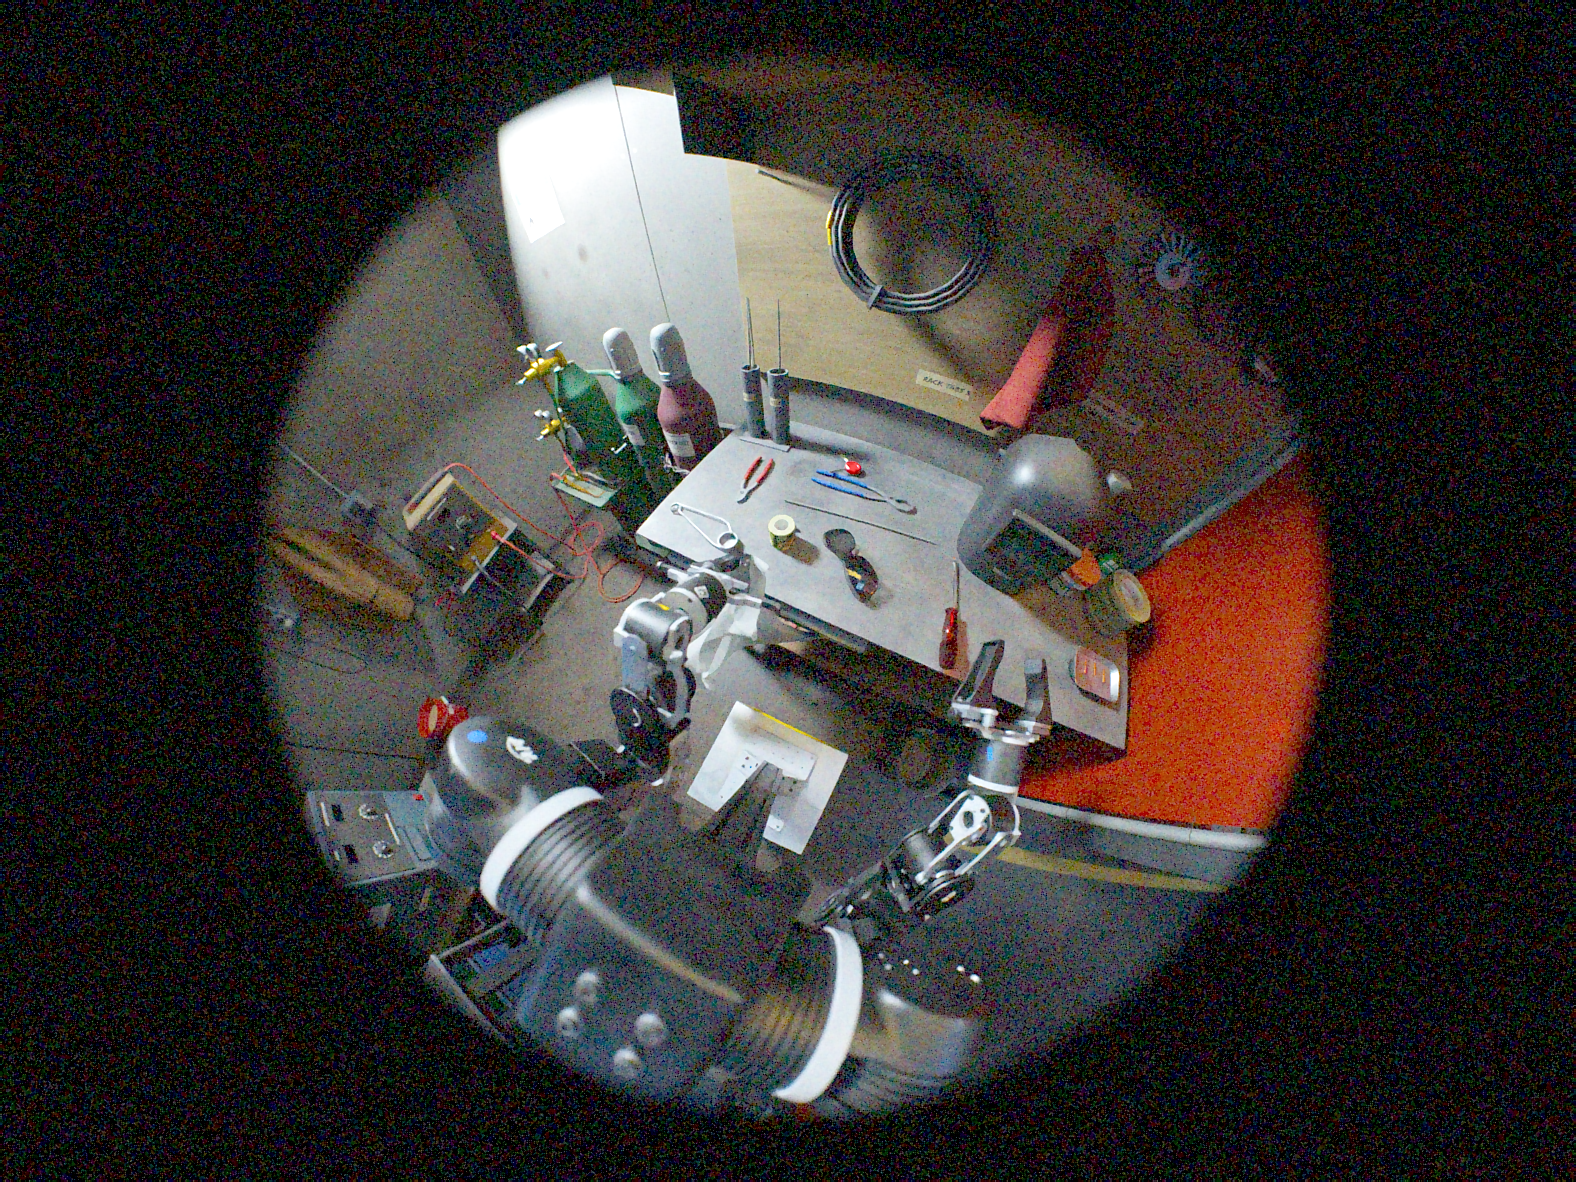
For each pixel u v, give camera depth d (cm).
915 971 8.3
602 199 33.0
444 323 53.8
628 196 32.6
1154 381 24.9
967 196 19.3
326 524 40.2
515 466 119.8
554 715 119.2
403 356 46.3
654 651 23.3
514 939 51.2
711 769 72.4
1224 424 19.3
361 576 55.6
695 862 13.1
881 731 117.6
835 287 42.8
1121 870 66.9
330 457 35.3
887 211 27.1
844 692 126.4
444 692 109.8
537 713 119.0
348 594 50.2
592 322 70.4
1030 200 16.3
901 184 22.3
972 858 87.2
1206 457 25.2
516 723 16.6
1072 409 39.0
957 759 109.3
